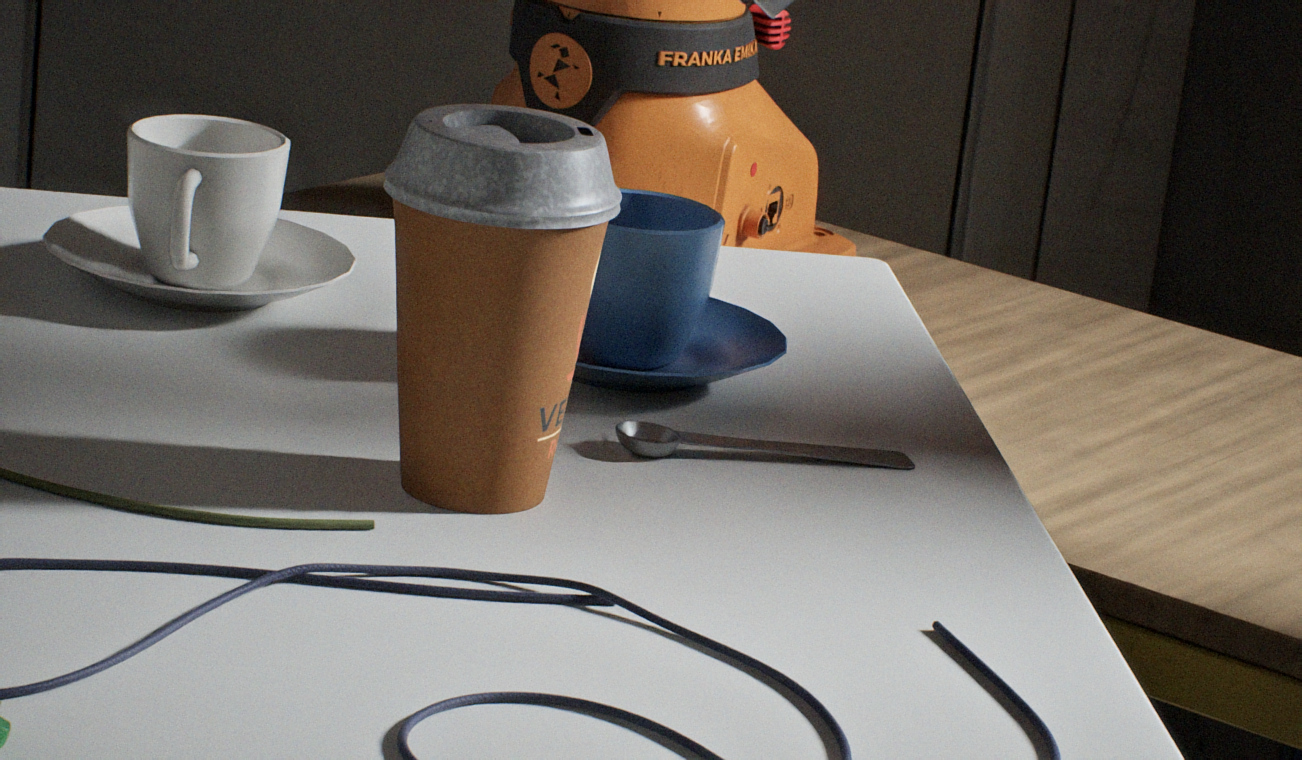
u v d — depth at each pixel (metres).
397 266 1.190
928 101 2.504
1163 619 1.492
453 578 1.140
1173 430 1.710
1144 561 1.527
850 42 2.485
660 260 1.332
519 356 1.179
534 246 1.164
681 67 1.780
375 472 1.228
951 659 1.122
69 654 1.047
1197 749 2.347
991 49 2.486
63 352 1.315
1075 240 2.528
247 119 2.458
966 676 1.109
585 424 1.303
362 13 2.445
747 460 1.285
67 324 1.348
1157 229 2.532
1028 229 2.522
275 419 1.270
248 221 1.380
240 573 1.119
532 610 1.122
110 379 1.292
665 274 1.335
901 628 1.143
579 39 1.776
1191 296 2.438
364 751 1.004
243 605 1.099
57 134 2.448
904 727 1.065
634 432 1.285
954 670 1.113
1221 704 1.485
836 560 1.196
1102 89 2.497
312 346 1.356
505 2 2.452
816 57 2.486
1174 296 2.480
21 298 1.373
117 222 1.439
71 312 1.363
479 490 1.196
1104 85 2.497
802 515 1.235
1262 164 2.300
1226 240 2.367
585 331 1.353
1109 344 1.839
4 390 1.267
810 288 1.510
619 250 1.331
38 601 1.083
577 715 1.046
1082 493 1.605
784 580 1.172
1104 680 1.119
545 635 1.103
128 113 2.449
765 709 1.066
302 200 1.930
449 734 1.022
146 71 2.441
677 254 1.334
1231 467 1.665
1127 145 2.511
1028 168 2.509
